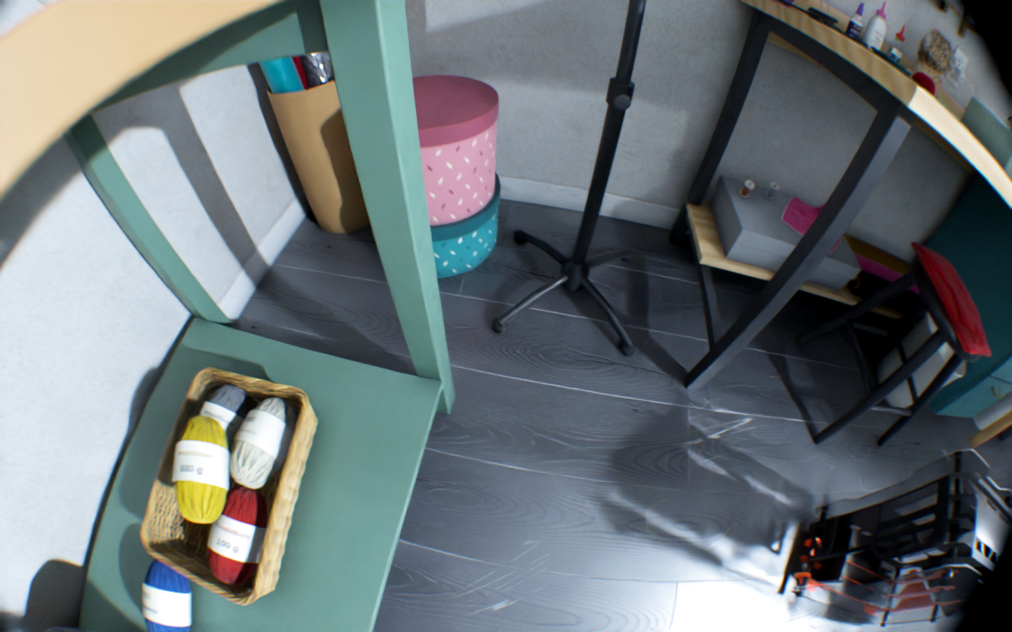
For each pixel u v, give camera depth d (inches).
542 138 37.75
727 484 25.31
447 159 27.46
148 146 20.12
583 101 33.08
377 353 33.13
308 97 27.88
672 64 27.21
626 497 25.55
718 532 23.07
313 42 8.39
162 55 2.10
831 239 14.55
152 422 21.59
